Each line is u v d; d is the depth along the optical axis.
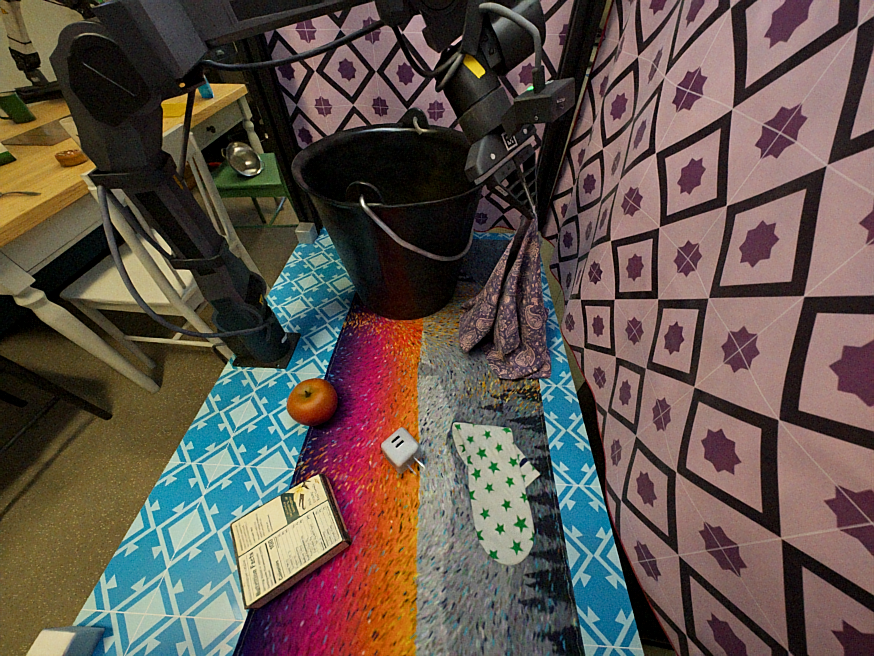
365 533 0.389
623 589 0.357
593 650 0.325
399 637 0.329
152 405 1.307
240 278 0.446
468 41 0.299
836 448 0.180
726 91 0.277
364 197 0.381
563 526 0.396
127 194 0.321
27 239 0.917
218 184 1.626
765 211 0.237
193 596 0.350
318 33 0.562
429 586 0.356
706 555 0.271
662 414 0.330
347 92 0.634
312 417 0.433
